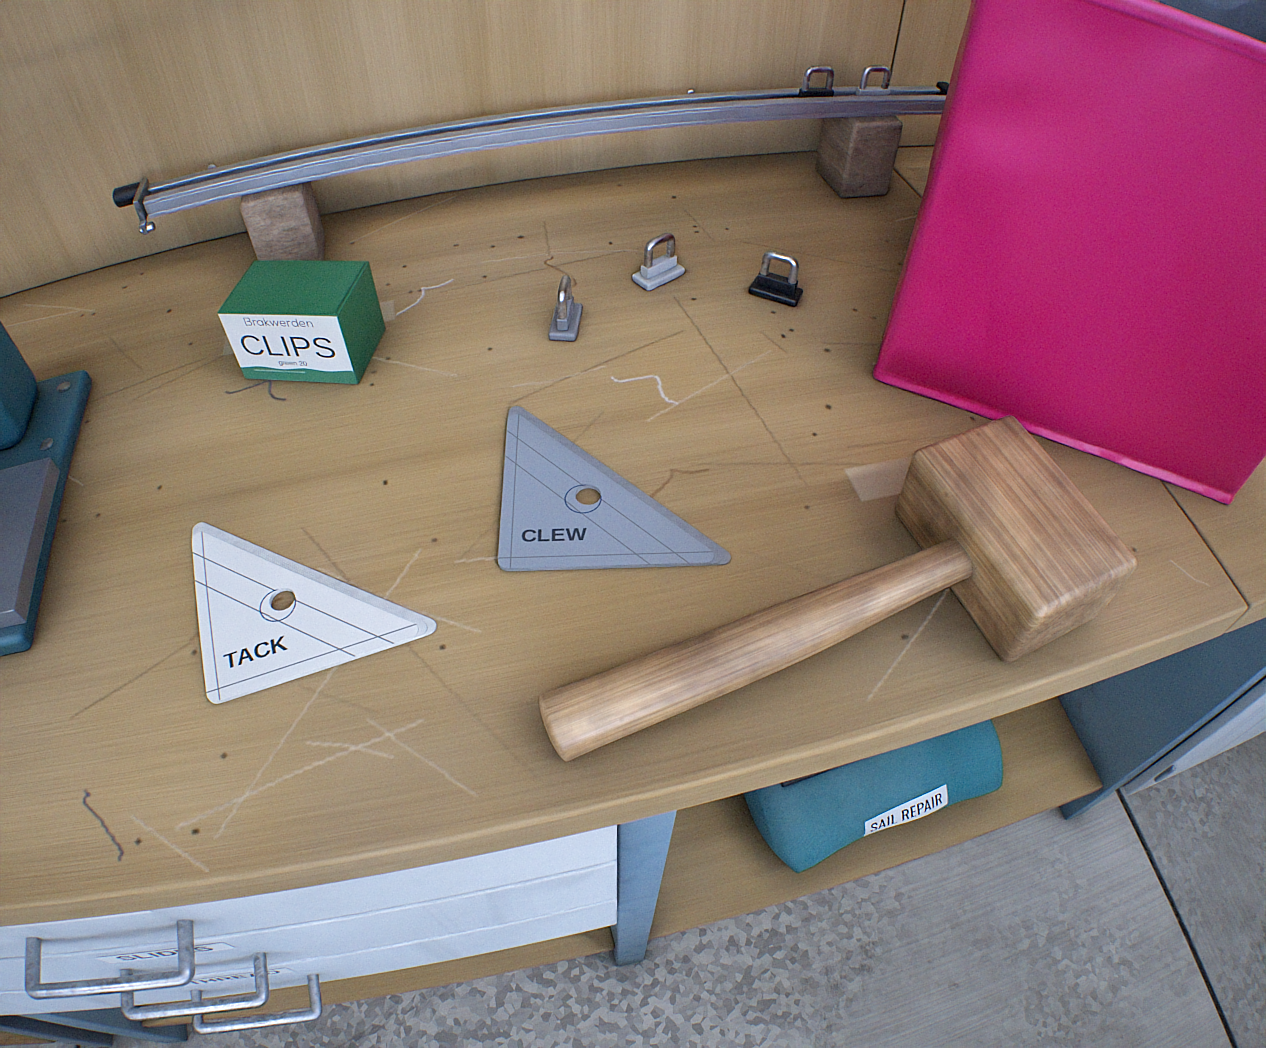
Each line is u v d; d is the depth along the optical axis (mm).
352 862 347
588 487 473
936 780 1002
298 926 469
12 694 388
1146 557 441
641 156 698
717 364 538
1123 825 1164
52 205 573
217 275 618
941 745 1013
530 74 611
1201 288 375
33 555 418
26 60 475
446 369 537
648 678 368
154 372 546
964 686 394
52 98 506
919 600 397
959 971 1047
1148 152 337
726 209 661
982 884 1124
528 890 504
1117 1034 967
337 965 590
